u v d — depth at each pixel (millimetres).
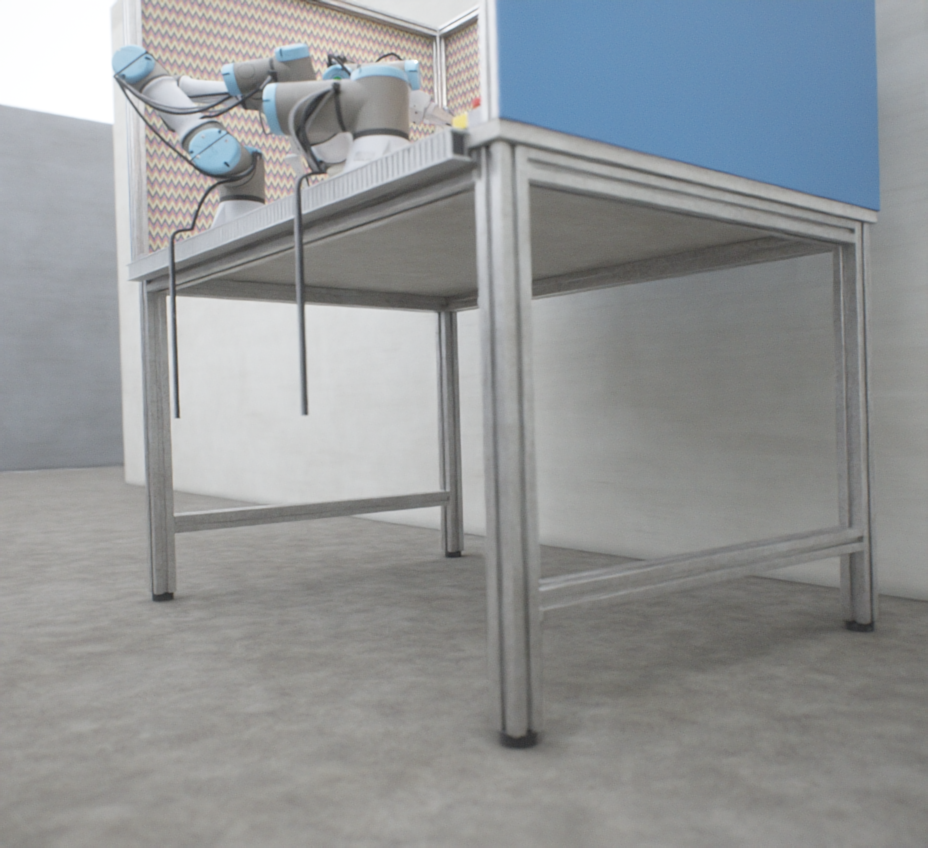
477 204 1123
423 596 2043
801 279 2087
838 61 1554
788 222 1481
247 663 1518
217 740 1159
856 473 1631
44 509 4266
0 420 7523
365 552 2715
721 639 1608
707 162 1320
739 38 1373
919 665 1422
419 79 1725
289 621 1823
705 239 1769
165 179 2122
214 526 2129
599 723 1191
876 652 1502
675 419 2382
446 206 1438
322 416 3844
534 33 1105
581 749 1101
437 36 2595
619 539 2549
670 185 1291
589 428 2627
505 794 976
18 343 7614
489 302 1116
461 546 2594
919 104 1867
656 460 2436
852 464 1648
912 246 1887
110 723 1233
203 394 4839
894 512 1933
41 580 2357
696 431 2331
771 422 2159
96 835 901
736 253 1825
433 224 1573
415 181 1224
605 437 2579
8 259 7572
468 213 1492
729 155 1354
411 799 969
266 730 1192
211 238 1658
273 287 2231
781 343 2132
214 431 4739
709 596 1976
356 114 1370
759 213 1448
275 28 2305
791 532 2126
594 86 1171
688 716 1210
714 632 1659
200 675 1454
